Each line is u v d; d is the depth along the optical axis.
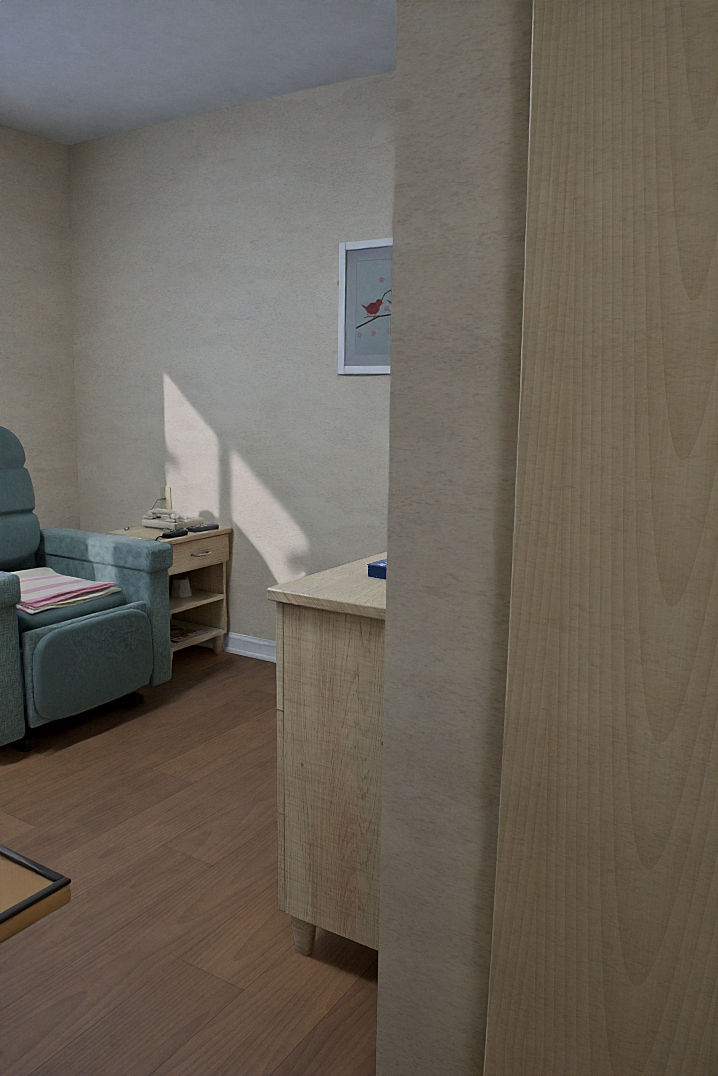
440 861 1.033
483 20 0.855
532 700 0.873
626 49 0.732
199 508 3.846
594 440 0.801
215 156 3.521
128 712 3.095
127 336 3.940
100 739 2.843
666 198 0.734
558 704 0.858
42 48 2.825
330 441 3.414
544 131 0.782
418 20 0.893
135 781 2.537
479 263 0.897
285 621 1.622
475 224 0.893
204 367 3.713
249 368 3.581
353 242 3.203
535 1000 0.921
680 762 0.799
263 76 3.108
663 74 0.719
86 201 3.966
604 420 0.793
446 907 1.038
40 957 1.710
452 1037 1.062
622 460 0.789
